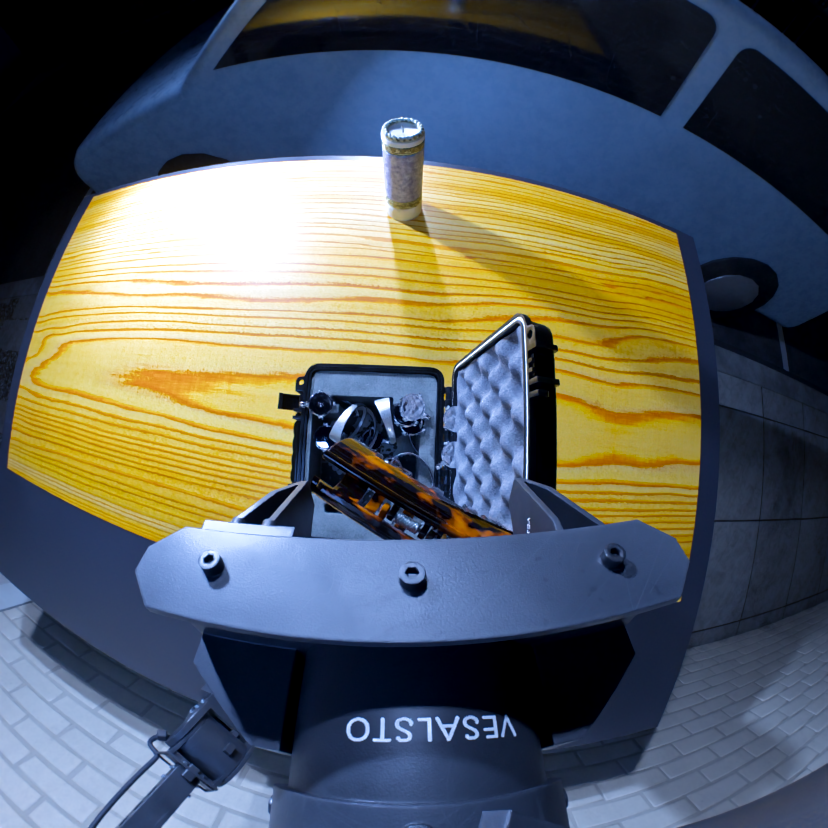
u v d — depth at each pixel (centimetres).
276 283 49.6
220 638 6.6
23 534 40.9
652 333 50.3
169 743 20.4
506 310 49.8
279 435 46.2
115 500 43.6
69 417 45.3
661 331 50.4
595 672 5.9
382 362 48.0
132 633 40.0
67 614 39.1
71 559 41.2
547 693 5.7
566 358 48.9
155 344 47.7
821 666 56.1
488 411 30.9
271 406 46.7
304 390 40.2
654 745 56.7
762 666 78.2
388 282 50.0
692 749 49.2
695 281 52.8
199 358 47.5
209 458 45.3
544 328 24.5
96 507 43.1
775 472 130.0
